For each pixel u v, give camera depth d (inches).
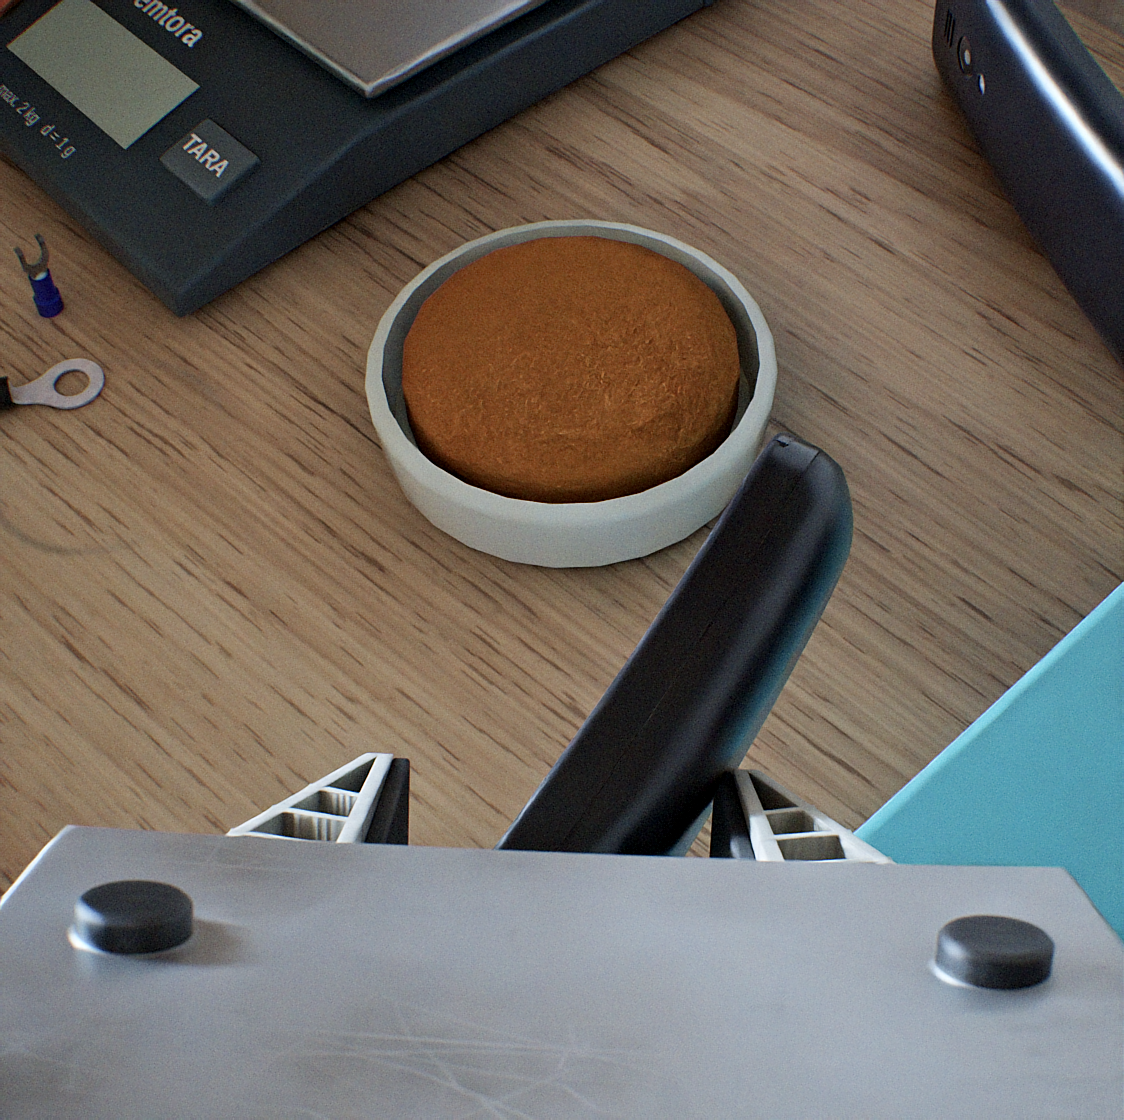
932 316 15.78
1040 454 14.86
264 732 13.35
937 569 14.18
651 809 7.19
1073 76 14.78
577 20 16.84
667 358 14.05
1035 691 10.40
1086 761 10.12
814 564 7.73
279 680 13.62
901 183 16.80
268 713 13.45
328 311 15.86
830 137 17.19
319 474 14.78
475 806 12.99
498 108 16.86
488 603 14.02
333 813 7.19
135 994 3.13
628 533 13.74
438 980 3.29
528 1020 3.15
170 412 15.19
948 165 16.96
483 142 17.17
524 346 14.11
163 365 15.51
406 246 16.33
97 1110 2.69
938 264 16.16
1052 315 15.80
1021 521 14.46
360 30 16.08
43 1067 2.81
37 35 17.20
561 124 17.31
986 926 3.50
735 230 16.42
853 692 13.53
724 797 7.59
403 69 15.77
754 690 7.56
